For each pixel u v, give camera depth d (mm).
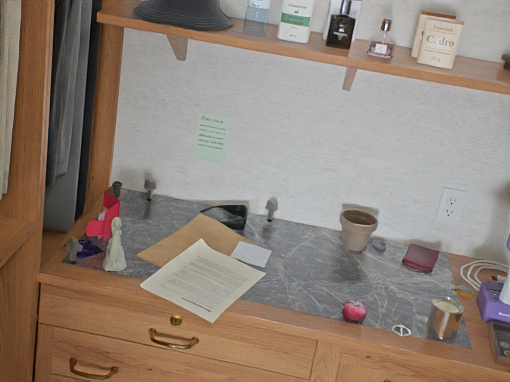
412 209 2216
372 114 2134
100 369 1902
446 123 2113
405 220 2231
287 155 2214
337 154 2190
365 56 1857
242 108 2183
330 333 1743
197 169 2271
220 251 2017
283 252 2079
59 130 1899
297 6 1858
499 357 1729
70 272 1821
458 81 1798
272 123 2186
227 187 2277
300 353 1793
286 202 2266
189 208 2254
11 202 1716
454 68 1875
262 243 2110
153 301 1781
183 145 2250
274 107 2169
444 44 1839
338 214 2255
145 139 2261
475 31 2017
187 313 1800
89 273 1829
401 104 2113
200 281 1859
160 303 1780
